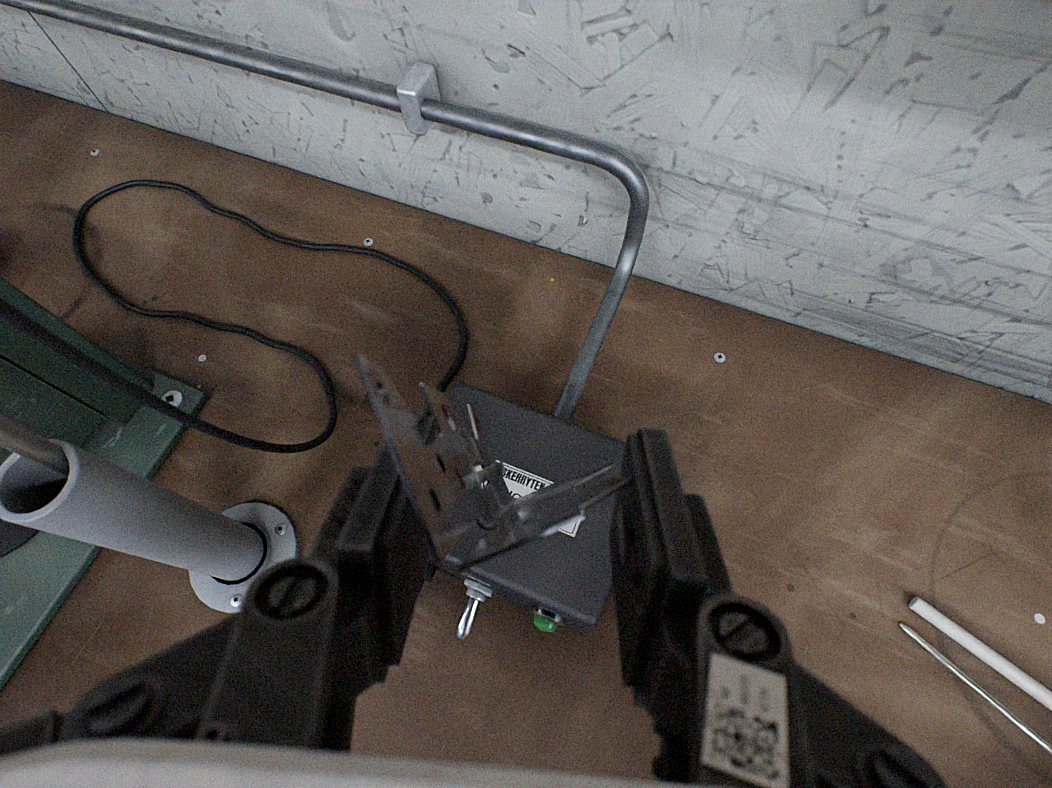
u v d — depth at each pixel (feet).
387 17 1.104
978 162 0.898
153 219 1.598
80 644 1.132
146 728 0.215
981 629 1.074
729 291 1.378
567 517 0.286
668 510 0.300
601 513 0.950
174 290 1.491
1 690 1.103
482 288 1.451
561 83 1.075
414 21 1.087
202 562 0.990
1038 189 0.897
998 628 1.074
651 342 1.364
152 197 1.634
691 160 1.105
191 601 1.158
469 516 0.386
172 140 1.729
